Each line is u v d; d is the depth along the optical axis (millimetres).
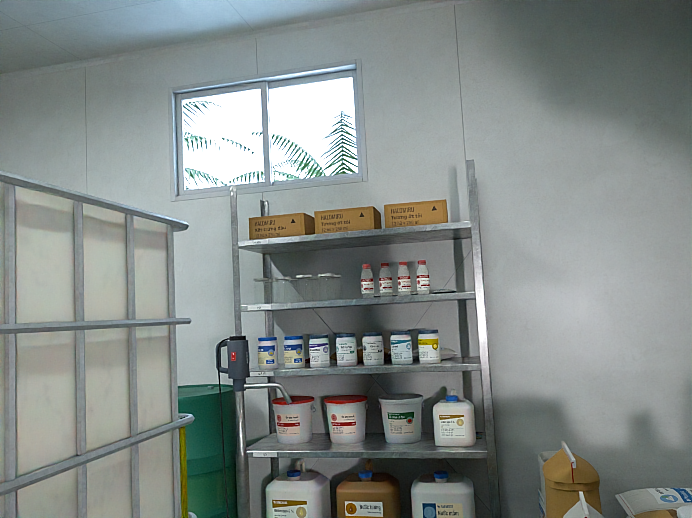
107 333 1210
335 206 3372
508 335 3101
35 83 3912
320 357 2944
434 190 3247
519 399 3065
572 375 3015
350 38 3425
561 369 3029
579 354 3014
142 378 1317
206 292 3517
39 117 3885
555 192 3099
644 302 2962
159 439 1365
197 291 3531
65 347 1090
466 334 3151
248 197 3500
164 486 1371
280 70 3512
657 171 2992
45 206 1066
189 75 3650
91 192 3751
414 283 3235
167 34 3526
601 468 2952
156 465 1346
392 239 3044
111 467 1192
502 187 3164
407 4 3328
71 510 1074
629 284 2984
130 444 1212
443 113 3267
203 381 3480
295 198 3431
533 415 3044
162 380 1395
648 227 2983
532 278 3094
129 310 1278
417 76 3316
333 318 3326
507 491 3046
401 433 2901
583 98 3101
